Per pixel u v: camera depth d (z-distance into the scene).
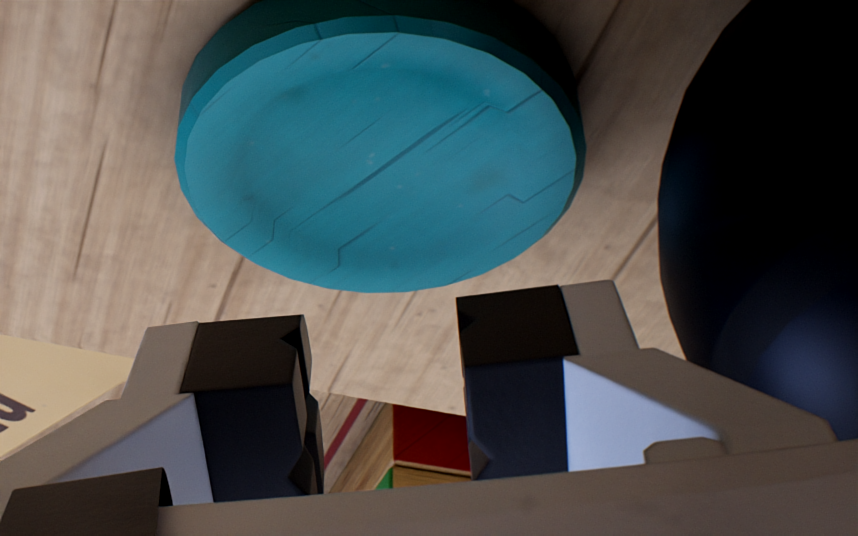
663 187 0.155
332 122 0.184
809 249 0.127
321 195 0.196
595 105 0.189
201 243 0.223
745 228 0.134
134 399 0.115
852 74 0.125
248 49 0.175
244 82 0.177
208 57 0.183
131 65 0.193
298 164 0.191
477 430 0.112
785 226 0.129
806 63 0.130
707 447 0.089
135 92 0.197
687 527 0.068
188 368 0.119
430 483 0.557
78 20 0.187
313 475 0.122
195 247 0.224
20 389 0.541
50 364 0.524
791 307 0.130
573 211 0.207
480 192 0.192
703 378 0.099
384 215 0.198
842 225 0.124
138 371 0.120
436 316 0.233
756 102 0.135
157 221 0.220
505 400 0.111
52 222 0.223
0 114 0.203
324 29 0.170
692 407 0.094
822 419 0.089
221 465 0.117
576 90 0.187
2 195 0.218
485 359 0.110
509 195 0.192
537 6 0.175
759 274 0.133
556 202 0.189
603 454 0.106
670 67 0.181
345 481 0.629
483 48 0.168
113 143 0.206
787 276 0.130
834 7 0.131
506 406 0.111
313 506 0.079
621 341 0.108
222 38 0.181
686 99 0.153
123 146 0.206
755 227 0.133
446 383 0.249
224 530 0.077
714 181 0.139
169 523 0.080
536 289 0.121
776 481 0.070
